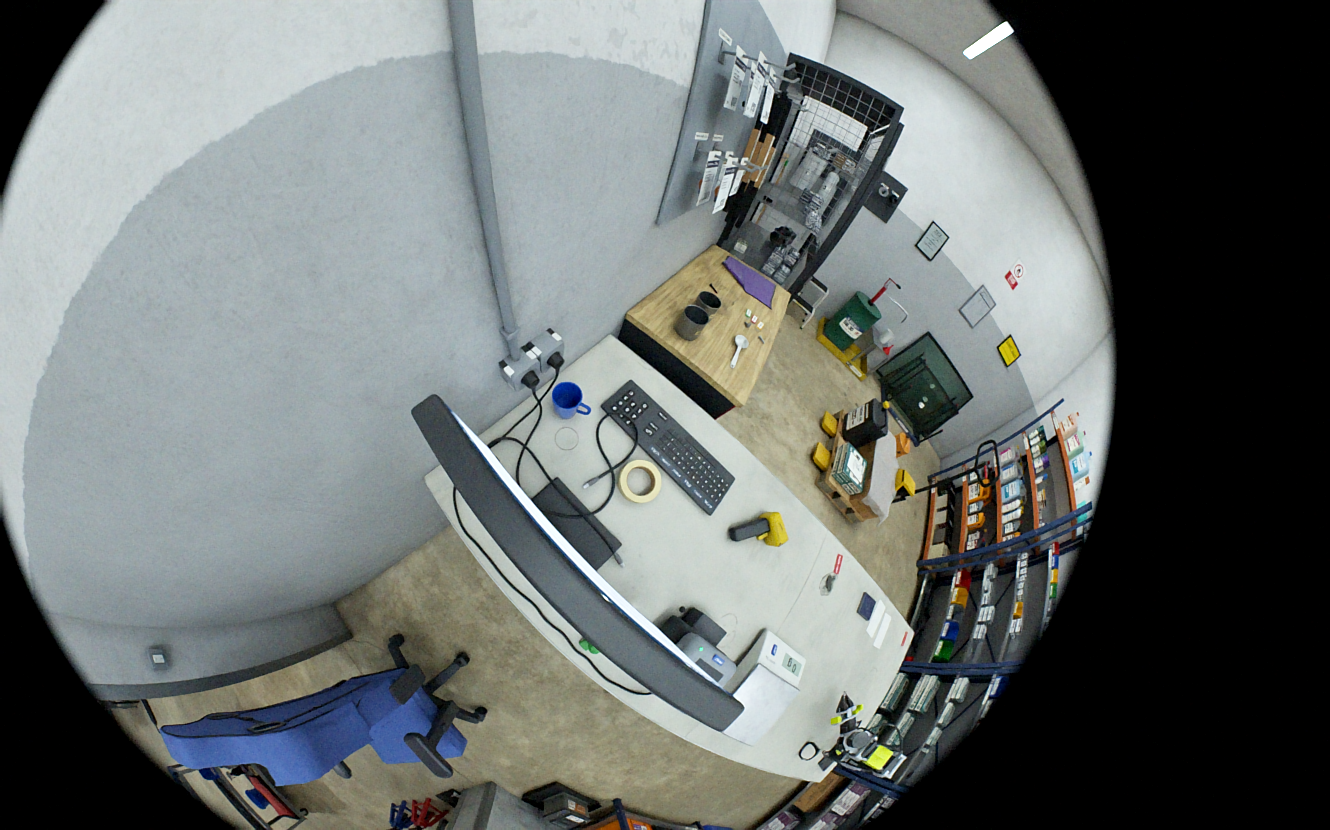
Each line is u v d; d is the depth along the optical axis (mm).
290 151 103
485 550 506
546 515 547
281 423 227
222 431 161
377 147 149
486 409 609
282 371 201
